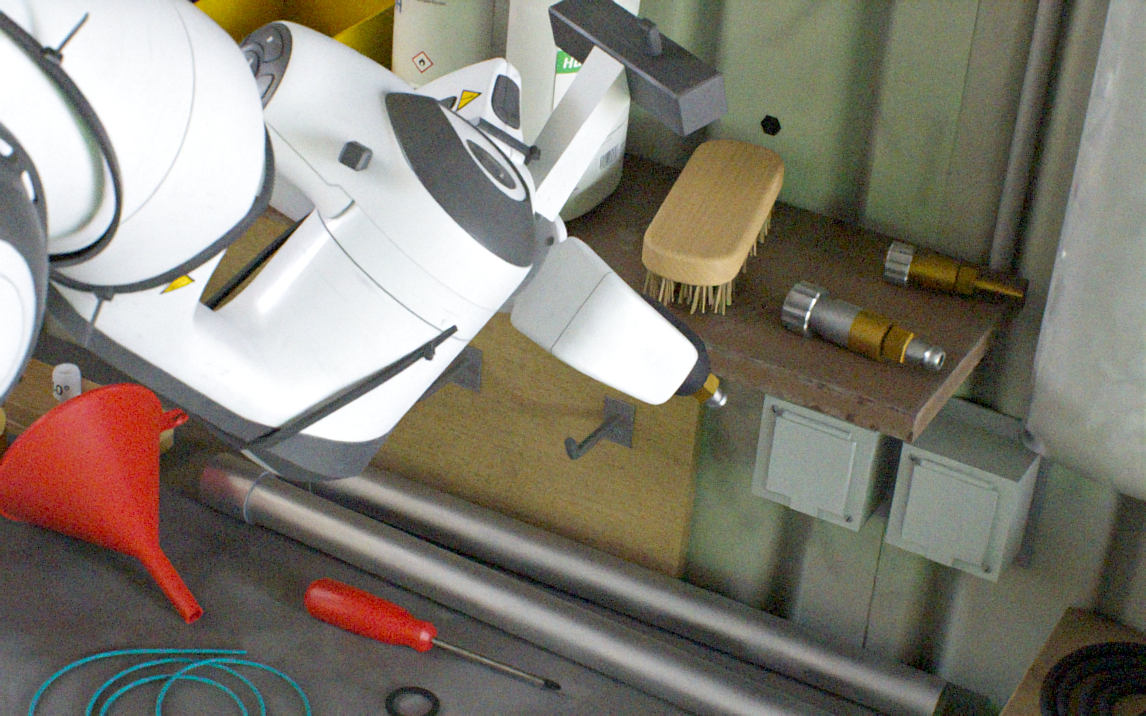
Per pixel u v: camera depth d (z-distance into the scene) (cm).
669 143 163.5
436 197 108.7
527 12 147.1
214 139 89.8
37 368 190.3
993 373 160.0
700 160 154.1
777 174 153.6
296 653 167.5
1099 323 141.3
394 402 112.6
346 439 112.4
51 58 81.0
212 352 103.8
